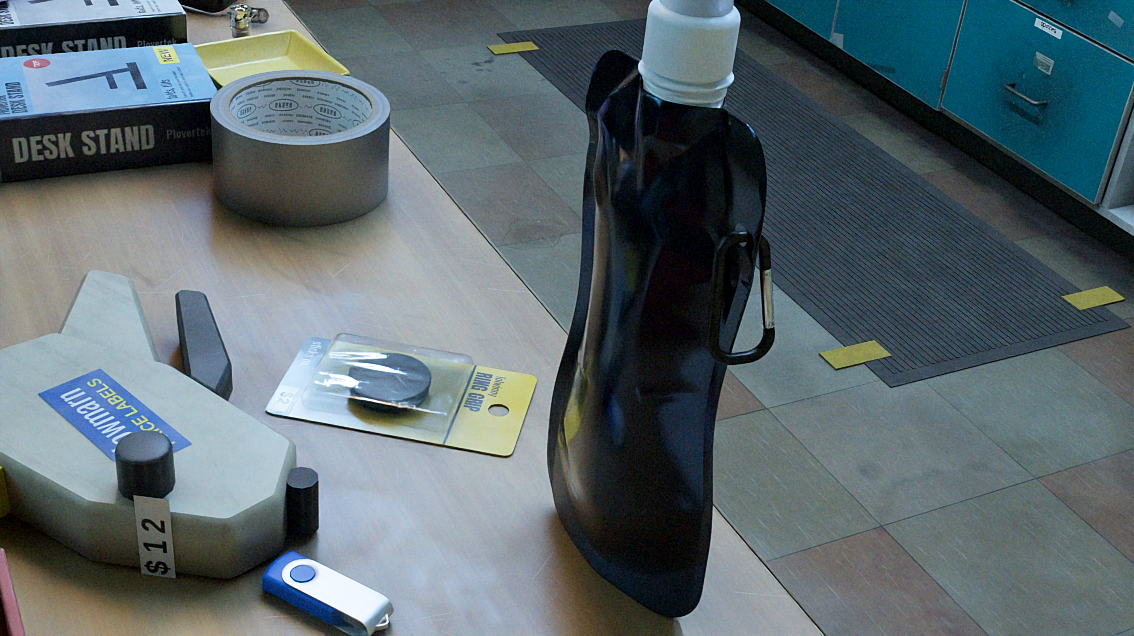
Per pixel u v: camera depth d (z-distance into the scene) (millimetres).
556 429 598
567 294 2513
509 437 653
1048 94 2840
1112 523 2108
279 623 544
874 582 1951
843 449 2202
